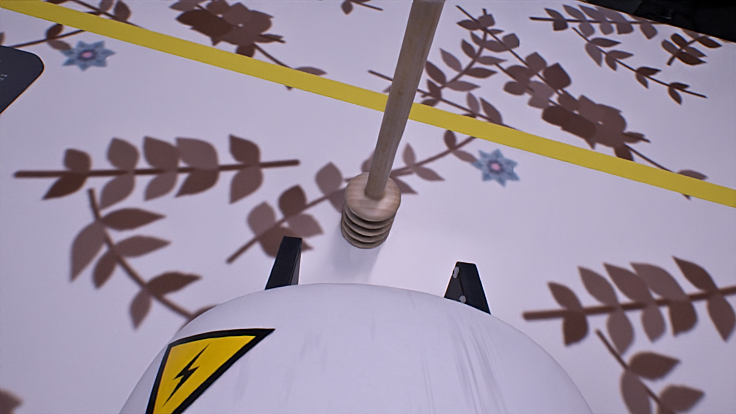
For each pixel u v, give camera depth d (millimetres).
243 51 209
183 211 156
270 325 52
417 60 90
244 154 175
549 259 167
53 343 126
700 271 174
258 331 51
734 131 229
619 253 173
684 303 165
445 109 207
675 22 1872
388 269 155
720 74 258
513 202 180
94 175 160
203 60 202
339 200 169
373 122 195
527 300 156
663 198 194
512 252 166
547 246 170
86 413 118
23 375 121
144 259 144
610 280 166
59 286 136
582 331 152
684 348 154
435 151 190
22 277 136
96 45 198
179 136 175
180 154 170
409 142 191
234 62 204
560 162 197
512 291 157
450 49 234
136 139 171
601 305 159
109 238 147
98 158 164
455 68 225
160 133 175
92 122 173
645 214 187
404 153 187
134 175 162
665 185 198
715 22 1735
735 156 217
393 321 53
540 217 178
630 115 224
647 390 144
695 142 219
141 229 150
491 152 195
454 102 210
